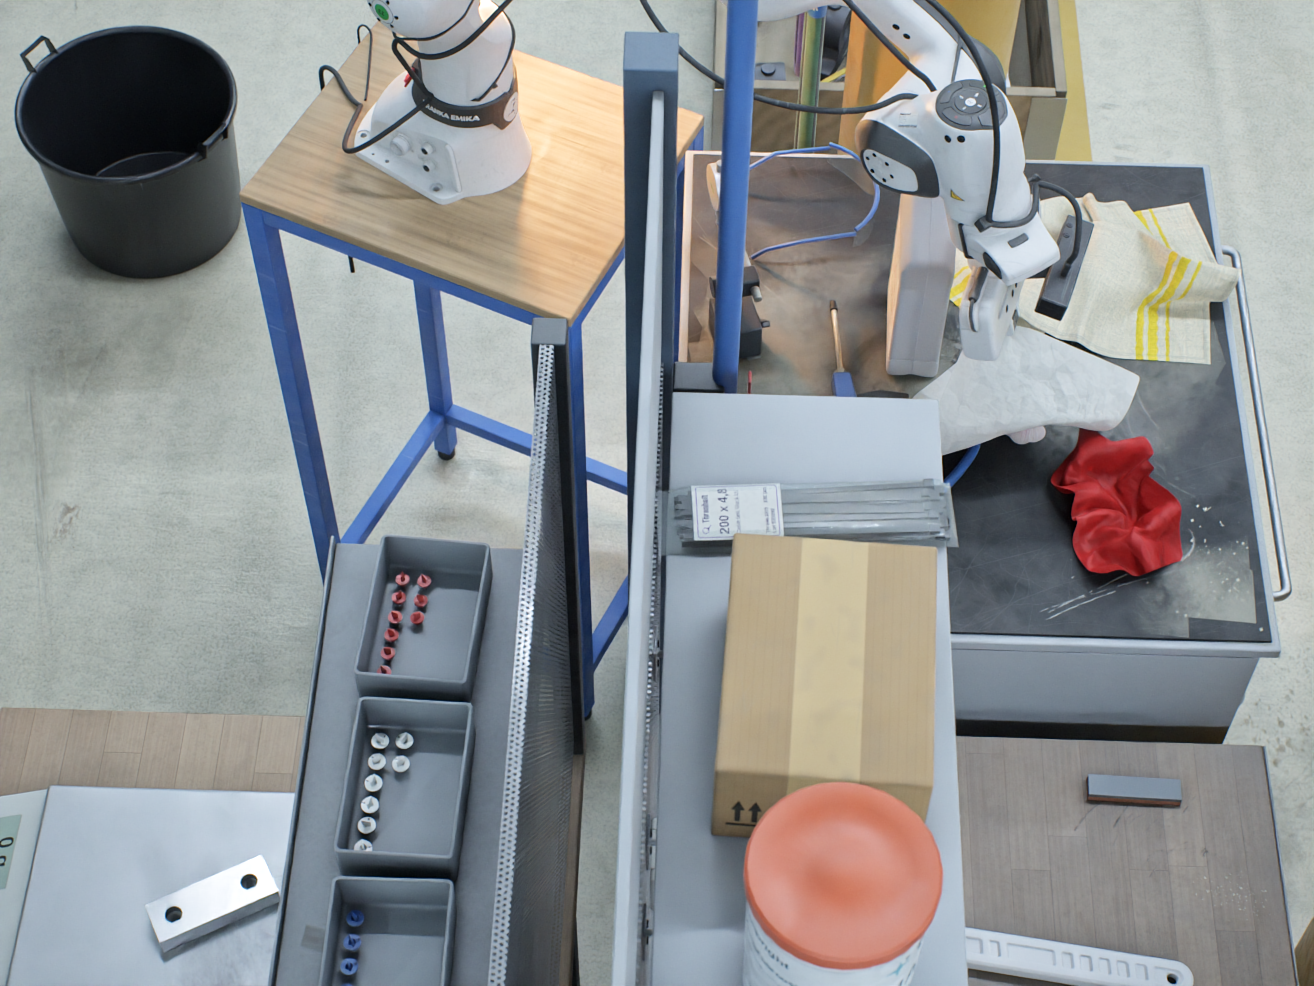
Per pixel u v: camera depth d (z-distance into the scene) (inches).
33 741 98.15
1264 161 165.54
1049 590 97.13
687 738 65.86
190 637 141.75
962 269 107.02
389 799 77.08
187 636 141.79
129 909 90.40
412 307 157.33
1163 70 170.96
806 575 64.47
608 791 135.54
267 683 139.83
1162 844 95.37
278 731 98.45
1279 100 169.15
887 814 56.12
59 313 156.93
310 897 75.11
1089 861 94.91
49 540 145.97
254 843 92.09
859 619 63.63
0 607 143.01
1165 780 96.55
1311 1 175.34
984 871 94.63
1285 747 137.34
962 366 96.99
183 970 88.90
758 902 54.75
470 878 75.51
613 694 139.42
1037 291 104.47
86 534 146.24
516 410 152.15
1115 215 107.95
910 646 63.10
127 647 141.32
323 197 110.81
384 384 153.40
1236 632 95.92
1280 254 160.32
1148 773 97.32
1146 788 96.33
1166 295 105.00
